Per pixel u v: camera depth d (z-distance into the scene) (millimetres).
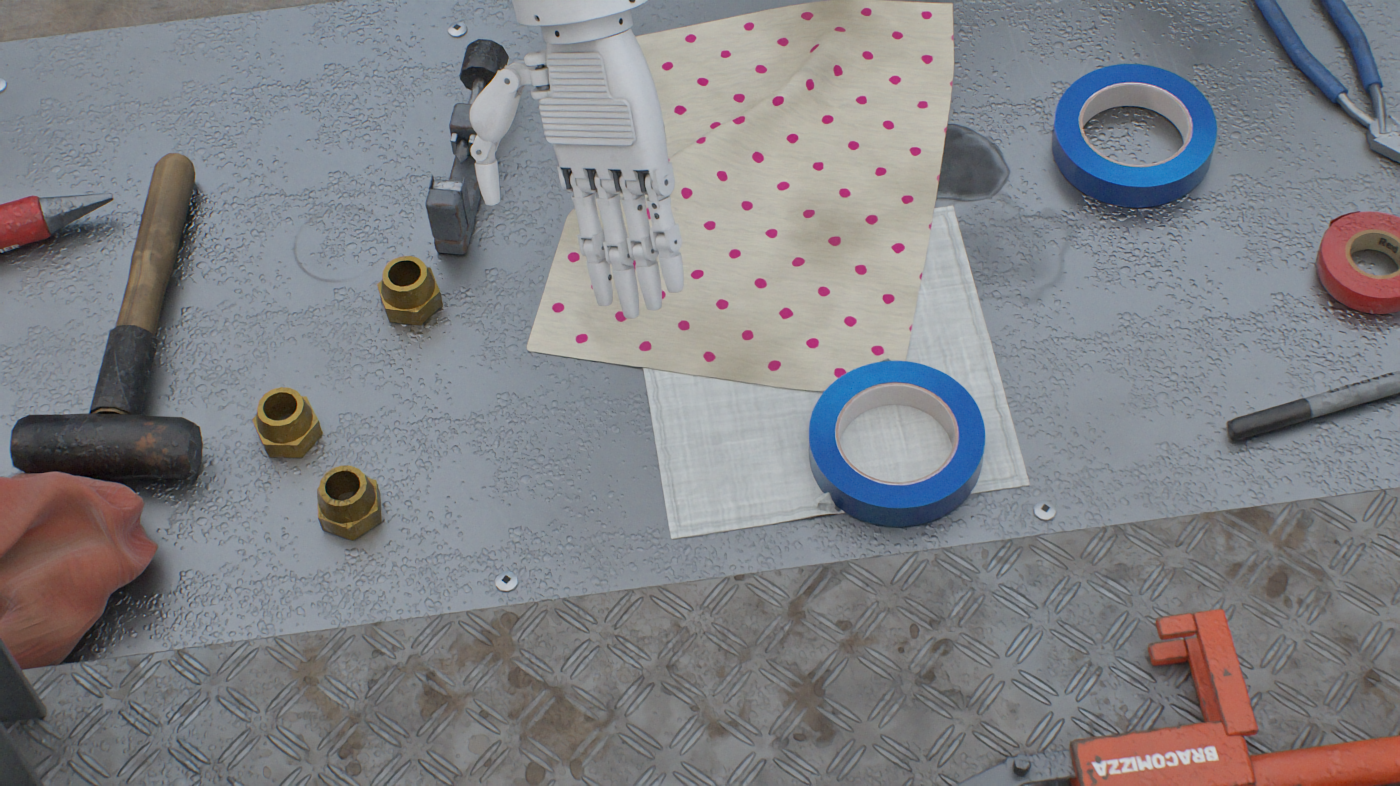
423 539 1483
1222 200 1617
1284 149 1641
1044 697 1335
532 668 1359
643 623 1374
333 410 1545
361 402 1548
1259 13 1718
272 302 1599
